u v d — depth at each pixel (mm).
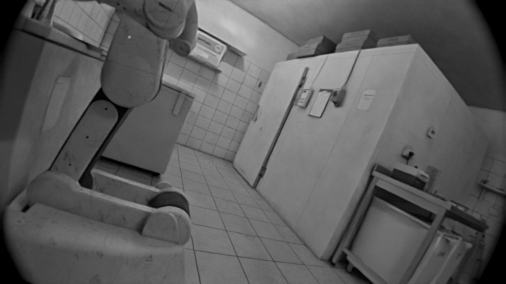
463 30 1927
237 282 1226
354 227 1859
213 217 1869
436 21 2048
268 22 3896
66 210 619
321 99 2626
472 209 2815
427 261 1374
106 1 427
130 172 1995
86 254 529
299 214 2330
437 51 2496
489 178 2729
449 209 1286
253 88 4173
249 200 2667
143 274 621
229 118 4143
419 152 2102
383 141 1862
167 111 2016
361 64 2274
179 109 2026
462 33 1975
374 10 2393
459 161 2492
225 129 4166
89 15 2309
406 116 1904
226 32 3772
